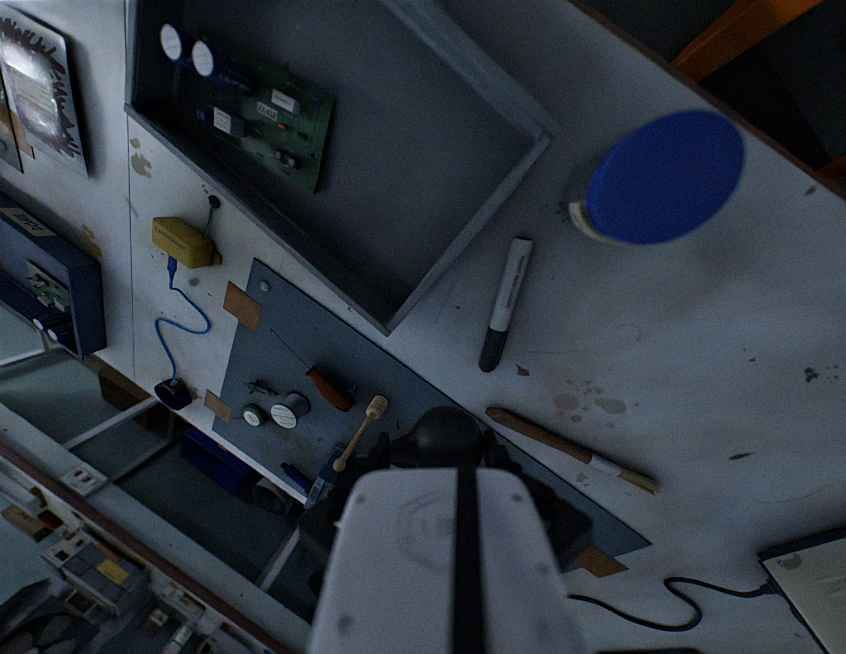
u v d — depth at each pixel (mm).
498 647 83
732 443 253
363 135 235
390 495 145
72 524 1290
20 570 1386
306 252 269
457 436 203
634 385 258
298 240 275
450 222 243
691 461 272
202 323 407
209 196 309
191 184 312
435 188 235
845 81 619
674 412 257
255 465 537
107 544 1243
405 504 138
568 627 89
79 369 2109
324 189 265
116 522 1186
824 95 636
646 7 660
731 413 243
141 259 389
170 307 414
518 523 125
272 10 217
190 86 262
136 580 1163
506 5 181
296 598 1826
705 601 341
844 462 233
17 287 507
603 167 140
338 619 94
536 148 176
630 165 133
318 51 219
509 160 212
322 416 410
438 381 323
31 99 310
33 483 1177
